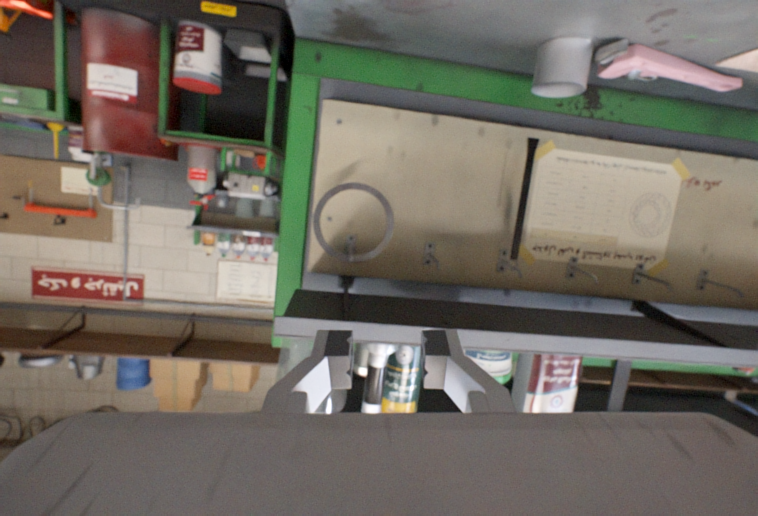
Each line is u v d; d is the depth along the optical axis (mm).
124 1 2154
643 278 711
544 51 522
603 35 483
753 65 516
